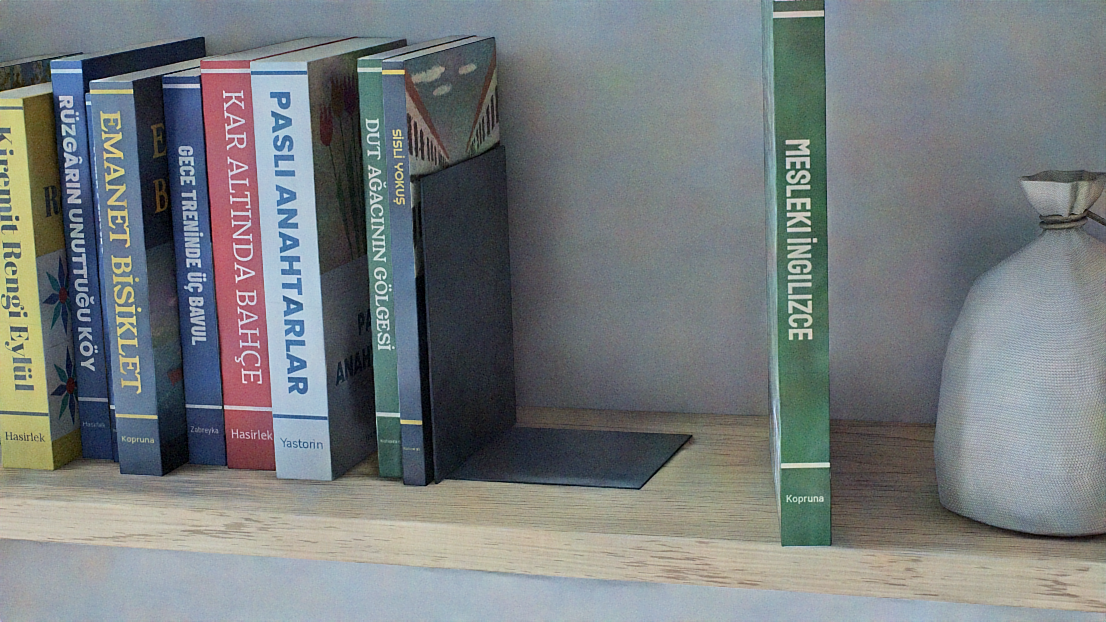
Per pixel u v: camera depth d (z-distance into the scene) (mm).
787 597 1208
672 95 1171
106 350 1133
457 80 1105
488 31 1196
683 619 1230
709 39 1159
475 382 1129
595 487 1067
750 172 1166
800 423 953
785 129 928
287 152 1066
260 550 1050
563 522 1013
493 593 1263
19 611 1365
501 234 1160
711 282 1185
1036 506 955
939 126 1131
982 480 968
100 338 1137
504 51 1195
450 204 1088
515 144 1204
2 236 1115
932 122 1132
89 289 1133
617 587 1238
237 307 1105
